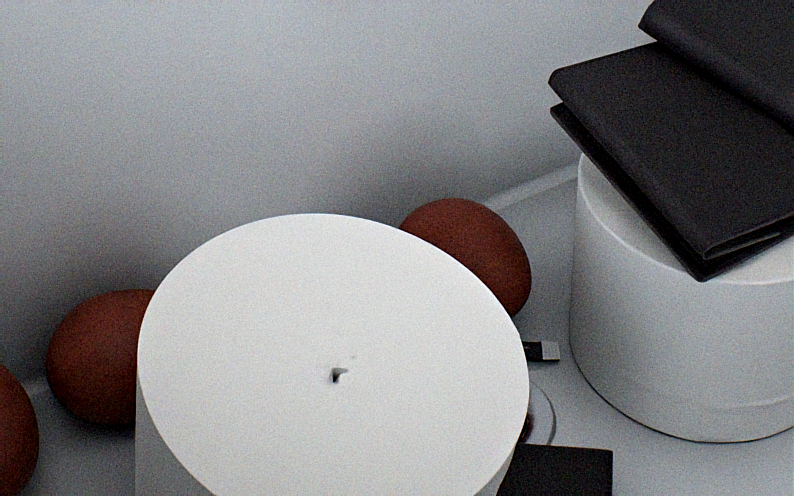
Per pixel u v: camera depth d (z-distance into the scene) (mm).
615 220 646
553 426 672
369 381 510
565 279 757
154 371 501
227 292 529
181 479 483
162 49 653
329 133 726
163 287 527
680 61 672
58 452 666
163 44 652
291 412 497
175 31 653
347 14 698
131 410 654
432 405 506
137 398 511
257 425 491
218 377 503
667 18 666
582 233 670
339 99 719
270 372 507
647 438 666
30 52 620
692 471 648
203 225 711
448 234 702
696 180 613
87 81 641
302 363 511
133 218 688
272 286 534
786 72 659
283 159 718
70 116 644
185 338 513
